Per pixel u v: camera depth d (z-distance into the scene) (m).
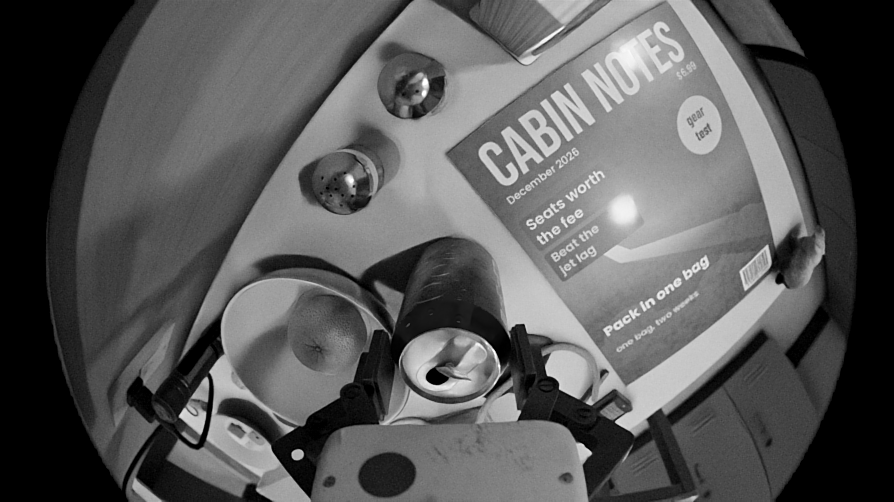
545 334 0.311
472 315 0.188
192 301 0.306
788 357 1.215
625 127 0.236
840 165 0.484
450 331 0.185
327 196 0.179
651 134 0.236
